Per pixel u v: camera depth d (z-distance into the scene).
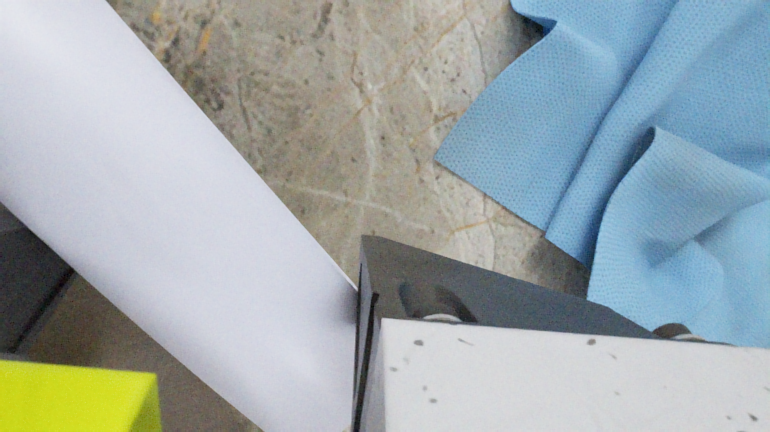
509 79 0.209
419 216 0.222
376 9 0.203
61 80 0.071
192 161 0.081
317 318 0.094
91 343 0.187
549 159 0.237
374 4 0.202
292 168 0.201
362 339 0.075
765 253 0.294
